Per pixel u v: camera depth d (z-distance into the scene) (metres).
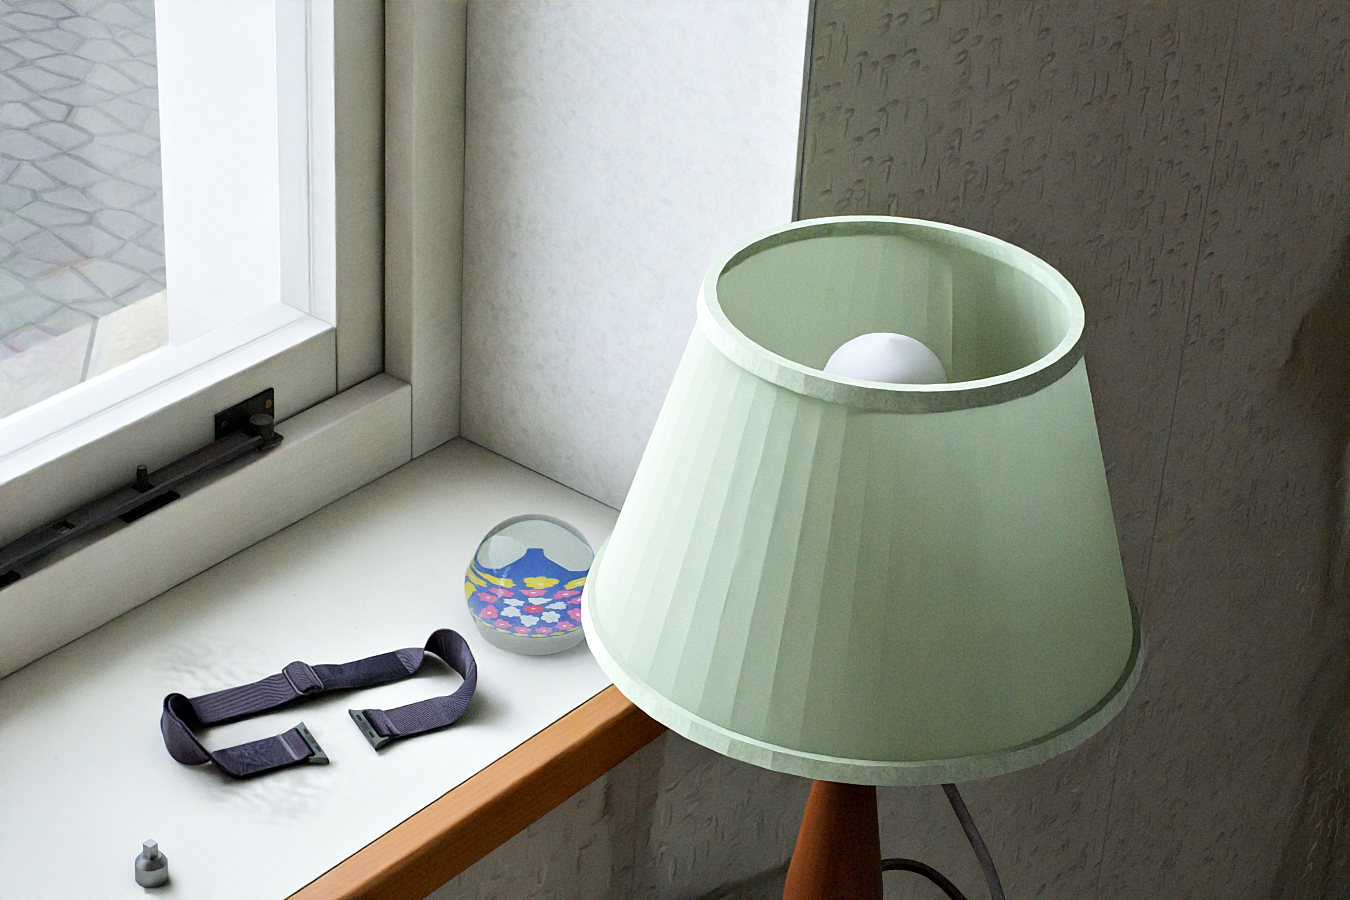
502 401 1.546
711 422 1.167
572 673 1.390
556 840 1.399
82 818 1.274
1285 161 1.809
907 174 1.439
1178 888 2.135
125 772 1.304
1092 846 1.967
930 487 1.135
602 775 1.412
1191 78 1.658
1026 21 1.479
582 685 1.382
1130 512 1.813
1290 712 2.194
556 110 1.440
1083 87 1.556
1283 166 1.809
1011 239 1.553
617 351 1.476
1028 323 1.255
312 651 1.394
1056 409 1.158
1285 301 1.892
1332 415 2.037
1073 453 1.172
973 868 1.818
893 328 1.299
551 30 1.421
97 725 1.333
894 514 1.136
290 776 1.308
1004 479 1.145
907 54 1.397
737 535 1.160
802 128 1.346
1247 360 1.876
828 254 1.264
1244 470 1.941
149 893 1.232
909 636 1.149
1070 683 1.188
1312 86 1.800
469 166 1.494
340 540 1.482
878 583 1.143
